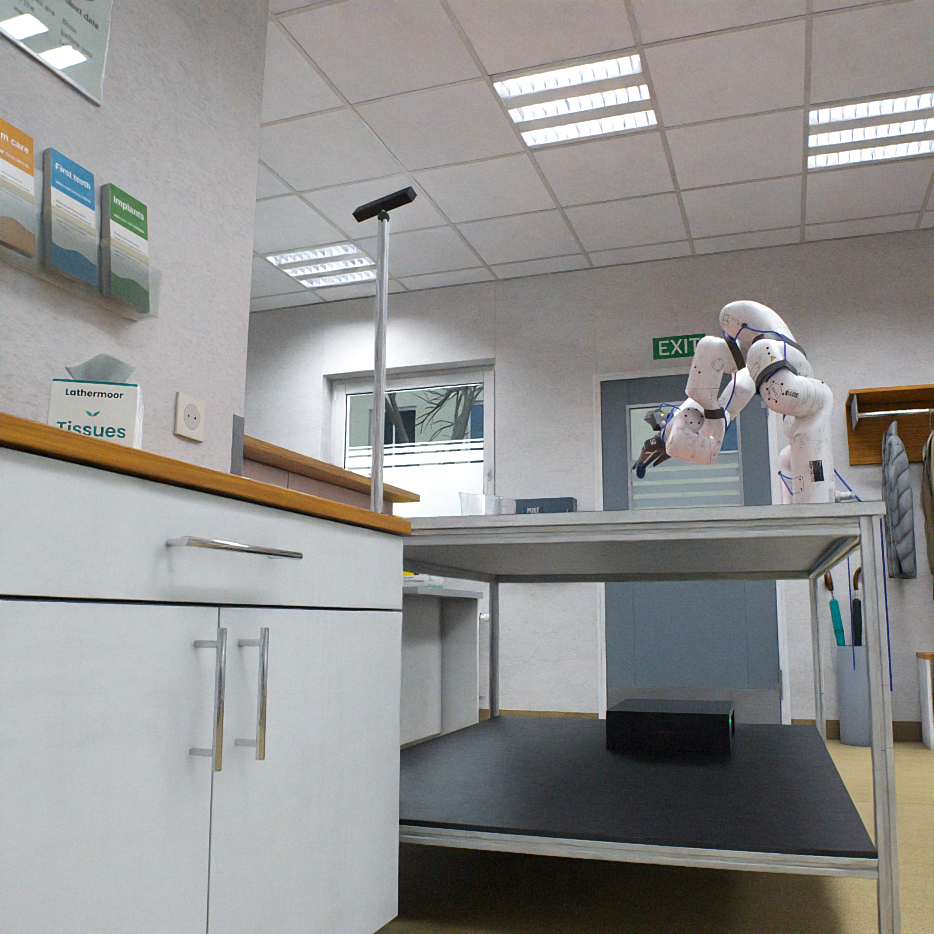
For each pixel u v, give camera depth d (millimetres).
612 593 4931
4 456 812
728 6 2978
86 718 890
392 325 5705
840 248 4824
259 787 1177
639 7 2995
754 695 4587
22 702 814
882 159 3972
